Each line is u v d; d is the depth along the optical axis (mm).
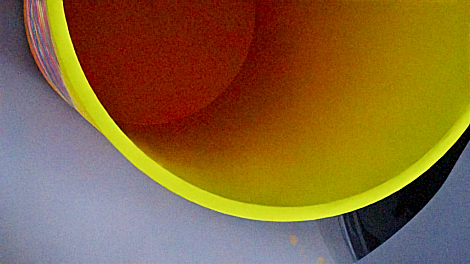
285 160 226
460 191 74
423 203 314
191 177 199
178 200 310
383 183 190
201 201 182
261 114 270
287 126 250
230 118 282
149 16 303
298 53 276
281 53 287
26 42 297
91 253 303
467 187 75
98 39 299
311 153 224
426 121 202
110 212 304
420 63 217
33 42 264
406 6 227
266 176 215
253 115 273
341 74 248
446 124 195
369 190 190
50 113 299
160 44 304
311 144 230
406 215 312
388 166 196
